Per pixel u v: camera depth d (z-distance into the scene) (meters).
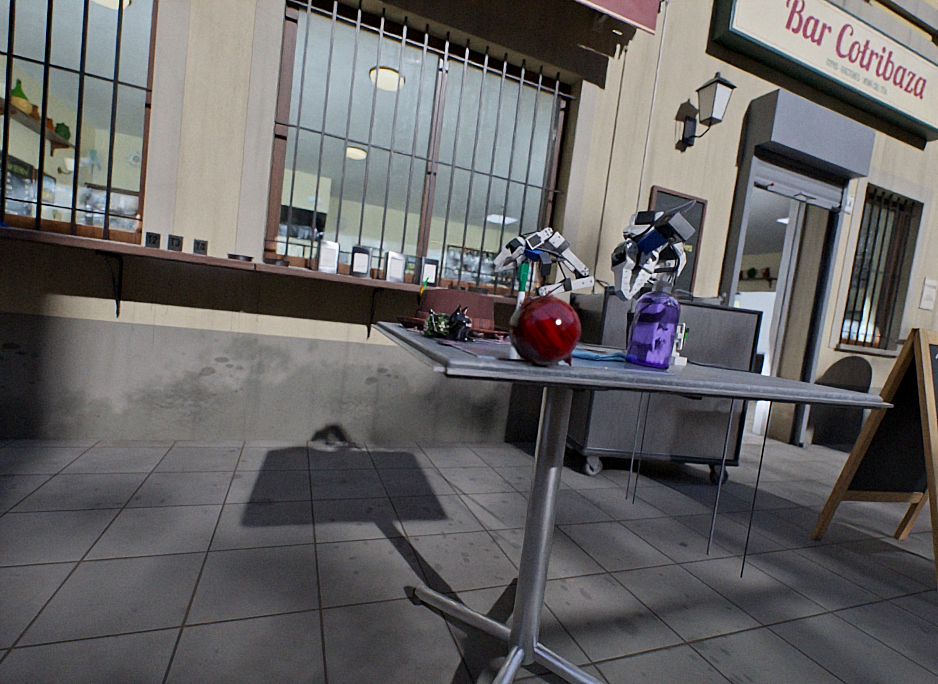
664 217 0.673
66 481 1.556
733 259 3.135
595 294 2.342
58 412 1.907
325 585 1.167
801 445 3.598
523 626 0.901
